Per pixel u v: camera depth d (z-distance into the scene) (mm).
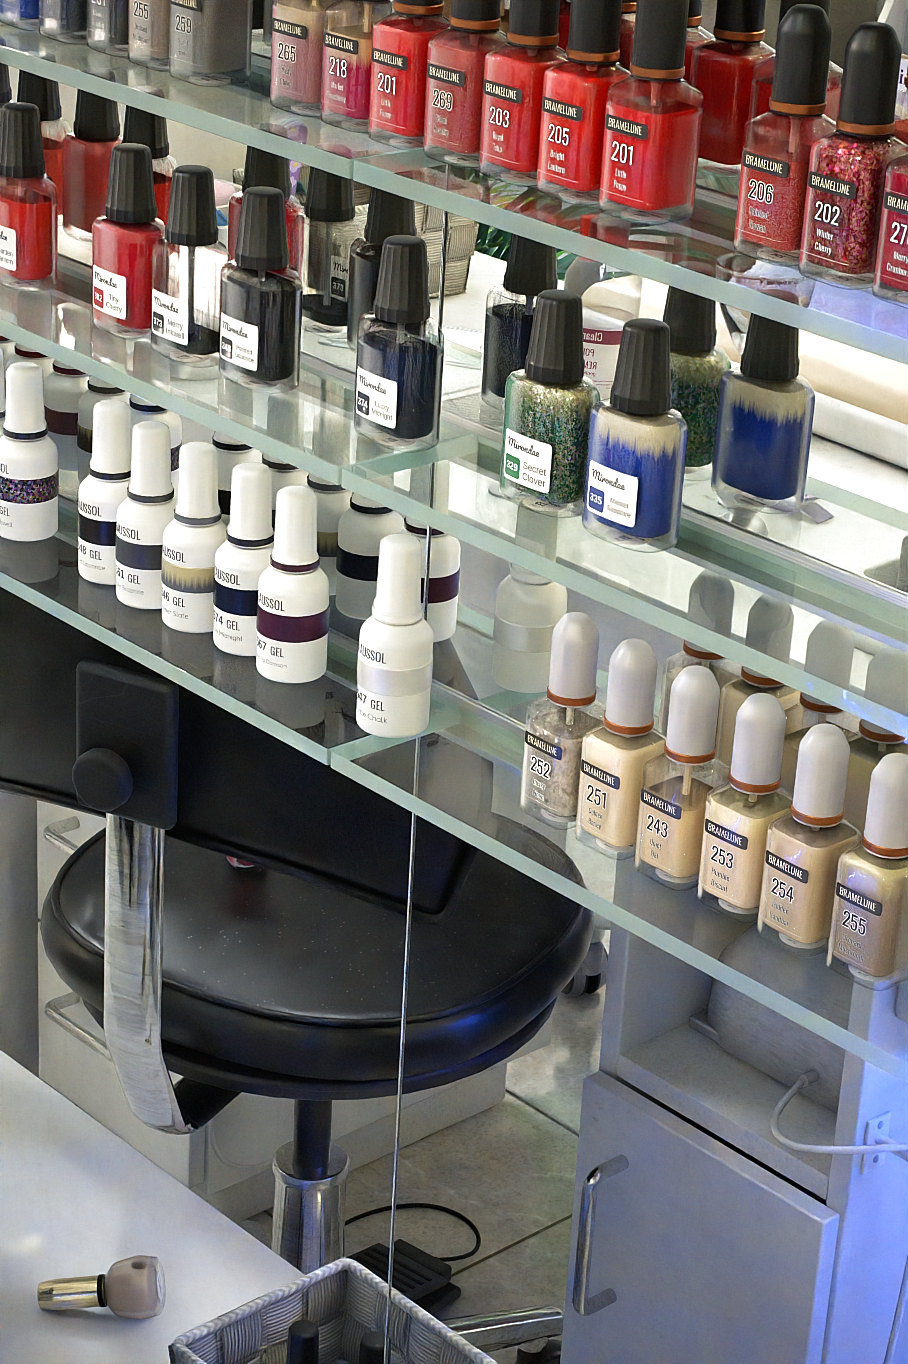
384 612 1125
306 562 1170
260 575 1194
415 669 1131
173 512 1239
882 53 883
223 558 1196
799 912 990
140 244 1195
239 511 1189
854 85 890
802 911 989
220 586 1200
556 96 983
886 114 893
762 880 1000
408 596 1124
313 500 1163
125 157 1187
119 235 1200
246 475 1183
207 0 1115
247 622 1202
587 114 975
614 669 1035
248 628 1203
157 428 1226
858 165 892
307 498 1161
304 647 1179
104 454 1255
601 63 975
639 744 1065
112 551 1266
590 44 972
